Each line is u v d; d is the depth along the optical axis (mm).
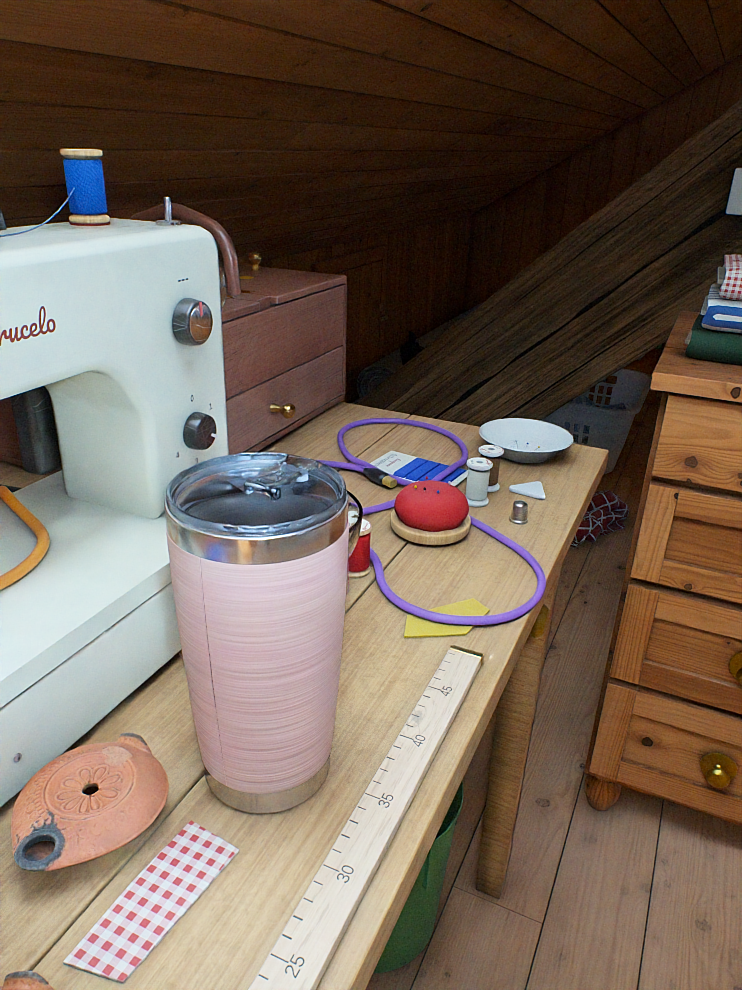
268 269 997
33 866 347
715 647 1108
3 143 921
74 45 799
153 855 382
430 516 667
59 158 1035
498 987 1065
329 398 998
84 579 464
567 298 1531
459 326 1651
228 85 1081
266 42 1013
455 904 1179
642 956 1114
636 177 3953
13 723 391
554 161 3937
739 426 970
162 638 497
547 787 1399
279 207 1922
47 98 871
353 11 1056
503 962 1098
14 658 393
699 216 1376
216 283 541
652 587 1116
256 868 377
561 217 4182
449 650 530
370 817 397
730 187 1339
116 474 537
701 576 1068
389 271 3479
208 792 419
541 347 1593
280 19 972
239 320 772
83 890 363
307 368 926
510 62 1707
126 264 456
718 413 975
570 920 1160
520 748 1050
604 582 2063
